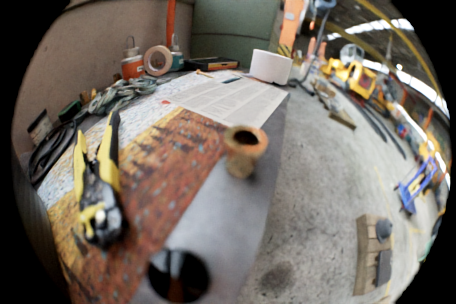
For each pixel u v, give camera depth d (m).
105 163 0.099
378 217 0.689
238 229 0.103
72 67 0.177
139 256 0.070
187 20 0.604
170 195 0.115
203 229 0.100
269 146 0.182
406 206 0.653
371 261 0.407
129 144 0.152
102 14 0.141
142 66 0.340
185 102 0.244
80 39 0.134
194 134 0.179
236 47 0.676
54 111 0.171
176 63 0.423
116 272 0.052
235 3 0.461
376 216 0.701
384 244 0.465
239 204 0.120
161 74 0.396
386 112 6.854
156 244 0.082
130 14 0.266
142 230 0.087
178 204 0.110
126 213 0.093
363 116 3.570
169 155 0.148
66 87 0.193
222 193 0.126
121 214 0.080
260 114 0.240
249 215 0.113
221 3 0.477
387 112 6.754
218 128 0.194
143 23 0.368
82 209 0.063
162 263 0.056
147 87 0.253
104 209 0.072
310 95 3.282
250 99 0.283
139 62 0.318
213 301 0.057
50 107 0.144
